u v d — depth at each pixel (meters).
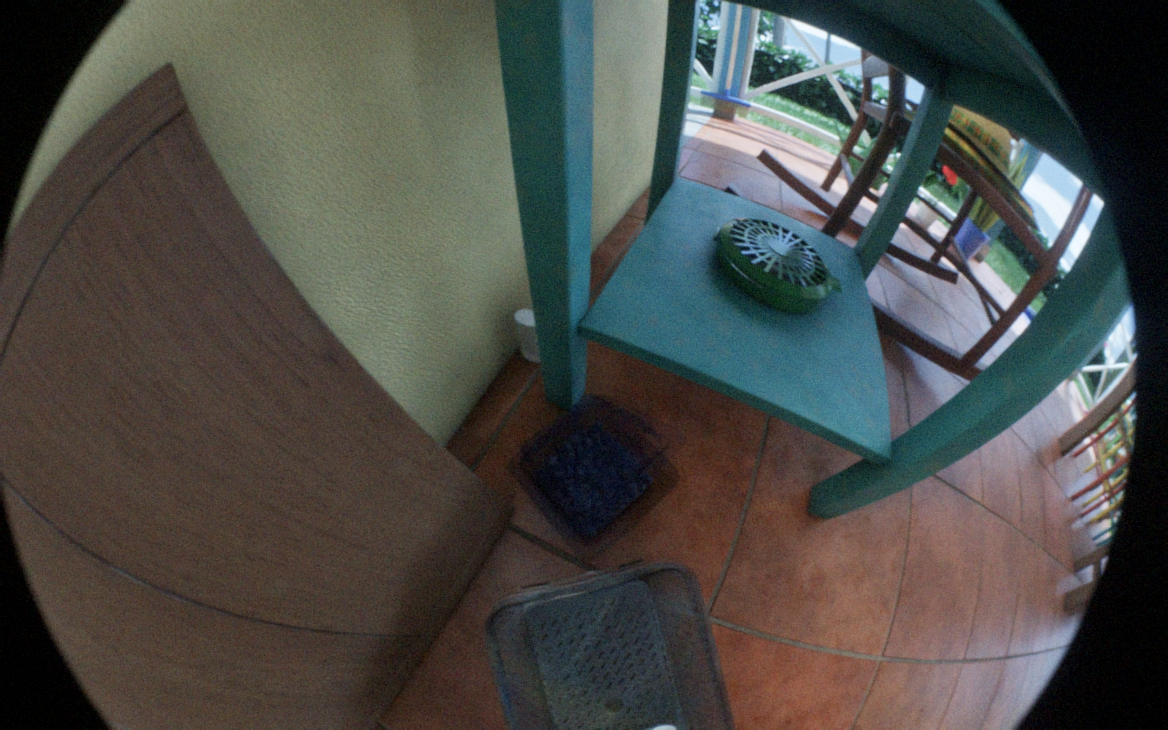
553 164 0.168
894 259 0.663
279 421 0.121
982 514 0.240
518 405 0.438
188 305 0.071
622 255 0.606
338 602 0.161
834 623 0.243
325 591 0.152
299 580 0.134
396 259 0.229
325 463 0.148
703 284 0.330
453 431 0.416
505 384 0.456
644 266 0.347
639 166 0.653
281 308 0.111
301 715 0.113
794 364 0.271
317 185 0.141
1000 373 0.088
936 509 0.284
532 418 0.426
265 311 0.104
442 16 0.131
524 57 0.117
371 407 0.170
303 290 0.166
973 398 0.116
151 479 0.058
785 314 0.306
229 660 0.076
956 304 0.570
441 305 0.303
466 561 0.293
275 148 0.104
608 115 0.420
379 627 0.198
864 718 0.137
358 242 0.190
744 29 0.895
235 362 0.096
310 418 0.136
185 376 0.075
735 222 0.347
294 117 0.103
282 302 0.111
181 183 0.050
